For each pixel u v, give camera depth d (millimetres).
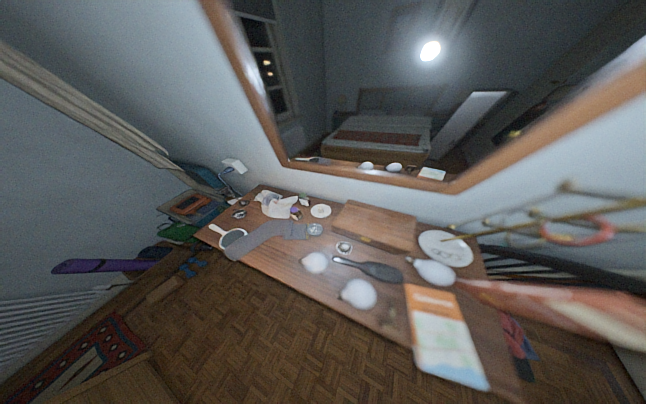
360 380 714
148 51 296
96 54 357
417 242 449
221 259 1262
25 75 388
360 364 752
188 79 324
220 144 553
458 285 326
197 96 362
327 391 698
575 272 394
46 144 668
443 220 470
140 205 1043
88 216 857
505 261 578
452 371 251
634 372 650
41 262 780
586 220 283
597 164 200
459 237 375
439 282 321
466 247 413
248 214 605
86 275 946
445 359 262
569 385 653
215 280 1133
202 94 350
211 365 795
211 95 342
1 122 575
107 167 847
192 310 996
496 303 275
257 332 881
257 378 747
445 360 261
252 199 677
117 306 1055
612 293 874
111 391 640
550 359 712
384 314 328
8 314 701
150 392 686
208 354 828
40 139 652
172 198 1204
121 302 1073
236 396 710
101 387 640
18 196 660
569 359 707
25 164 645
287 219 566
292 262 436
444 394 664
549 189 255
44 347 901
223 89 314
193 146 669
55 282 847
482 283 280
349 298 316
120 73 389
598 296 160
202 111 410
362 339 820
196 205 1133
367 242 426
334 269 410
